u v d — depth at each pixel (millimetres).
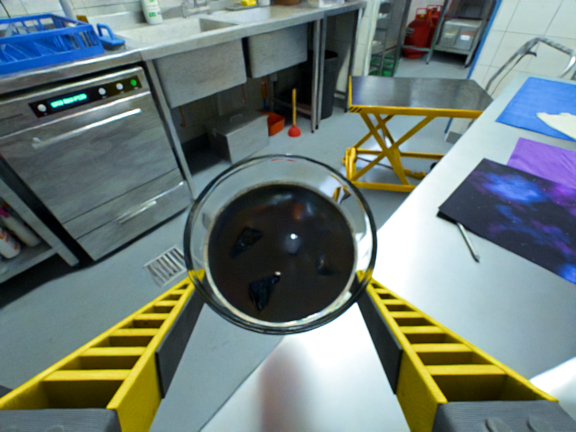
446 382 70
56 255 1490
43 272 1410
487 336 272
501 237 363
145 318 91
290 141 2341
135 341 83
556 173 463
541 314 287
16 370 1076
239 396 239
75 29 1011
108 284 1351
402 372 79
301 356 262
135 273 1395
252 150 2165
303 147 2265
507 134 565
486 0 3699
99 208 1298
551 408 60
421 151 2184
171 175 1507
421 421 68
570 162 486
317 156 2161
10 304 1283
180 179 1563
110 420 58
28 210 1133
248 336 1154
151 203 1480
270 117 2537
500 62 1790
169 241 1547
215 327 1184
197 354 1106
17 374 1065
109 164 1237
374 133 1448
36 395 66
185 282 115
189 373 1056
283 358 261
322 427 223
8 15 1206
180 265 1427
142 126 1269
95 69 1065
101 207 1303
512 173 465
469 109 1268
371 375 249
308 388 243
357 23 2203
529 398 66
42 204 1645
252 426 224
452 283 316
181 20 1641
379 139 1467
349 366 255
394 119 2607
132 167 1322
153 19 1546
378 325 96
